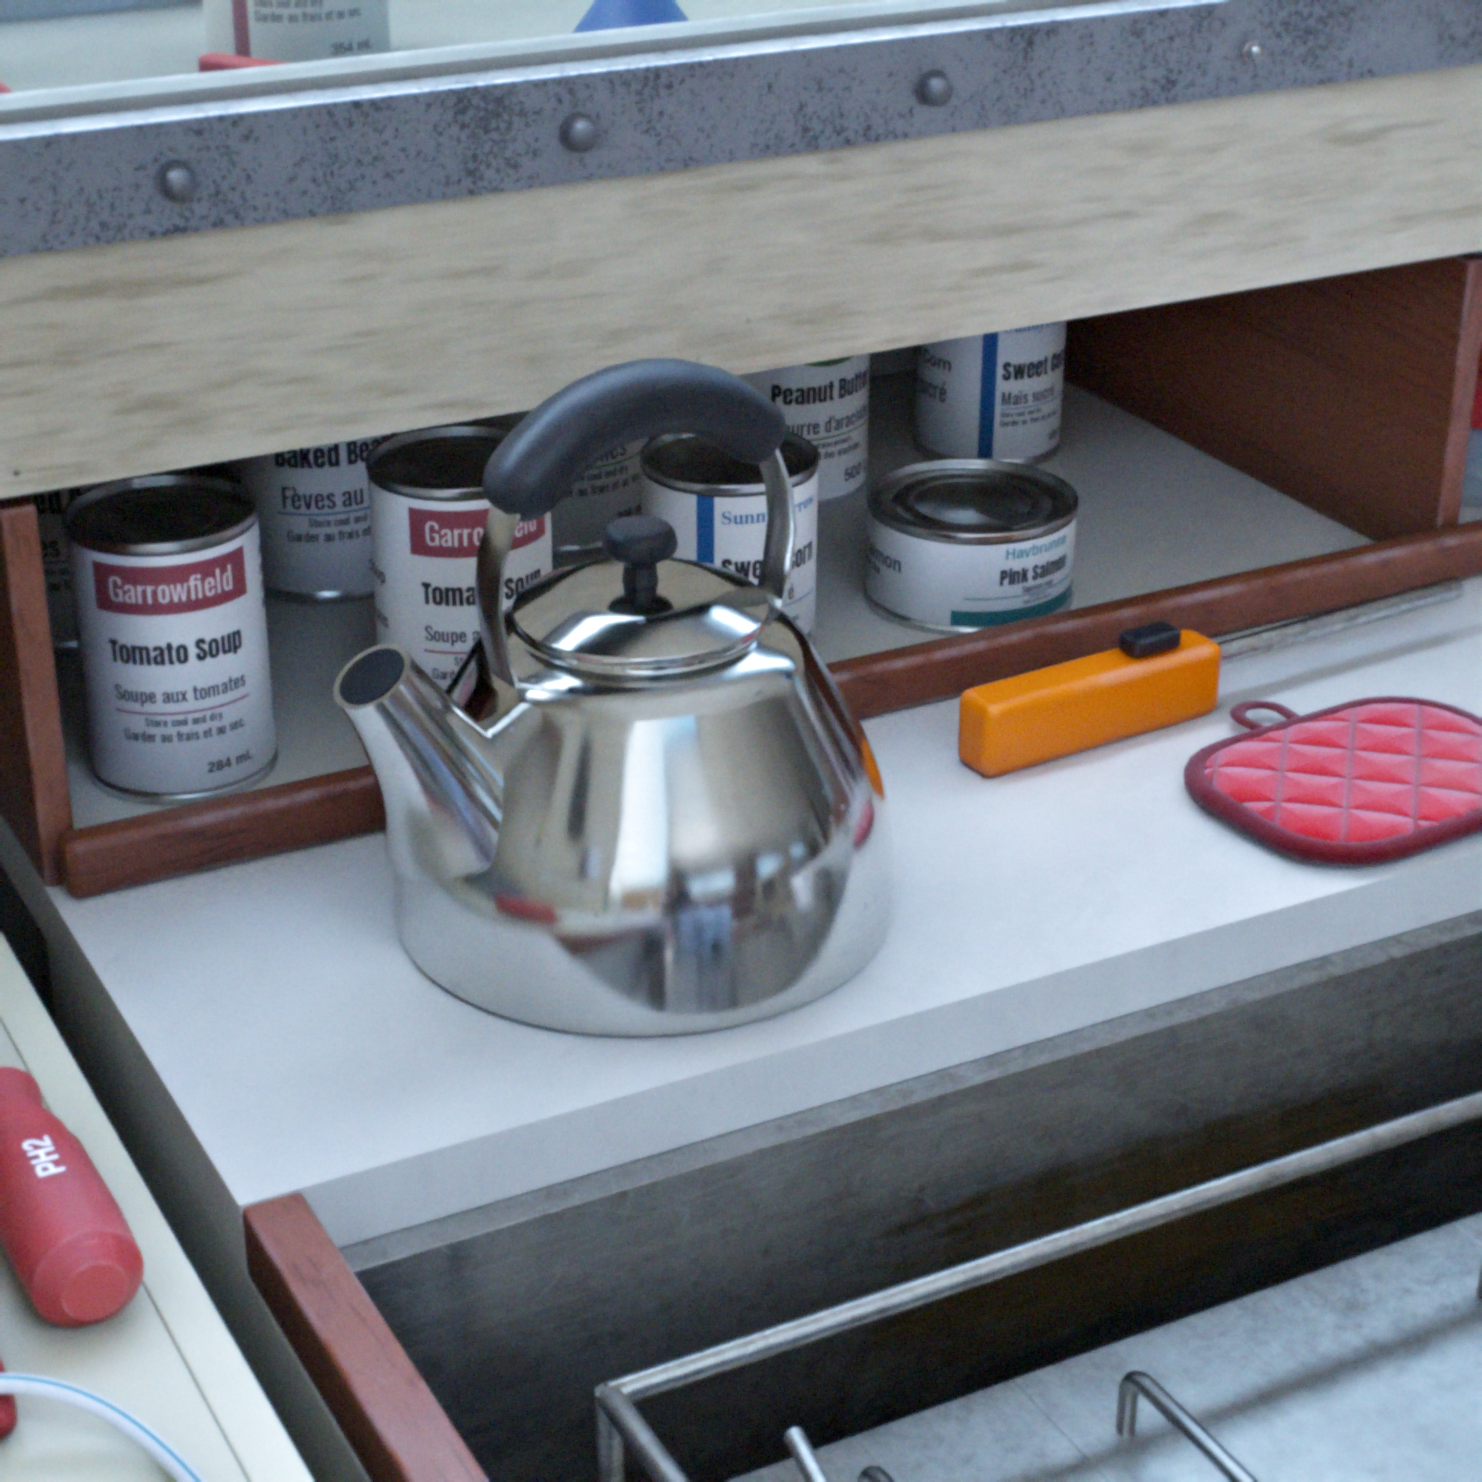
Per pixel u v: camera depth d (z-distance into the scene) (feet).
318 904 3.016
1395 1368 2.813
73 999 3.031
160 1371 2.314
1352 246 3.549
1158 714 3.387
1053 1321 3.053
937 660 3.445
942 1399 3.018
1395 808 3.148
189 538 3.124
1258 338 4.099
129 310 2.803
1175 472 4.208
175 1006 2.828
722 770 2.729
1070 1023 2.935
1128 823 3.192
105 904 3.015
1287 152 3.420
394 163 2.846
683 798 2.716
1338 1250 3.239
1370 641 3.652
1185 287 3.450
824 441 4.016
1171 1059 2.973
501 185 2.917
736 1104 2.758
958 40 3.097
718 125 3.005
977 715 3.261
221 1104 2.669
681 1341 2.798
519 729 2.749
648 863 2.709
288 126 2.772
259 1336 2.560
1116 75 3.223
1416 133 3.505
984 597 3.631
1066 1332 3.070
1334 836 3.098
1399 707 3.388
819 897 2.788
